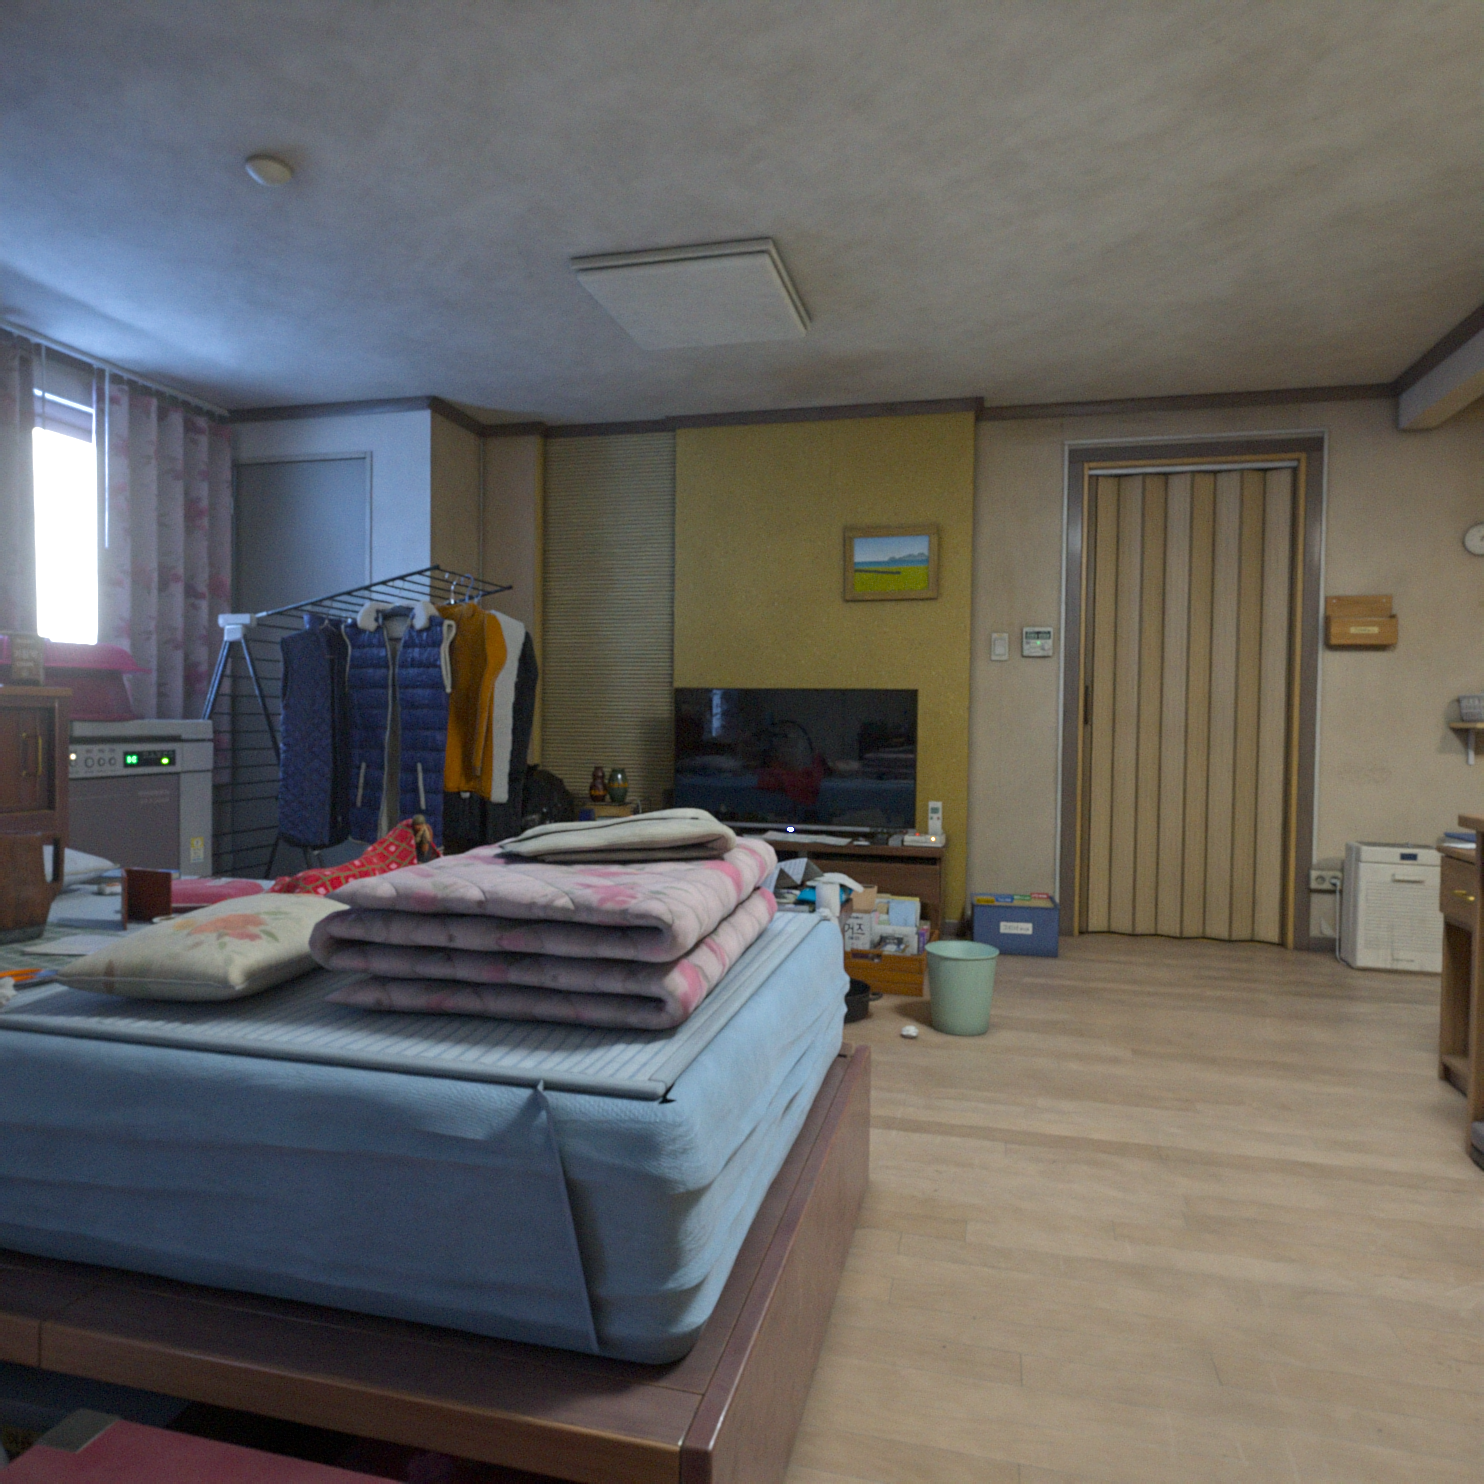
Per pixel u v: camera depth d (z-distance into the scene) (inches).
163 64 83.31
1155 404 164.91
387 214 107.75
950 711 168.91
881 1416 51.94
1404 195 101.10
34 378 145.94
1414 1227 72.40
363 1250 41.73
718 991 54.71
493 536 186.99
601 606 185.16
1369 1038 116.43
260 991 53.50
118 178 101.22
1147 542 168.84
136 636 161.49
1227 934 166.93
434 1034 46.77
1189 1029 118.93
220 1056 44.61
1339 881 158.19
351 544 174.67
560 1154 39.19
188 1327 41.47
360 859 71.91
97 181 101.85
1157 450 165.44
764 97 86.62
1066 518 169.11
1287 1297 63.29
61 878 67.14
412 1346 40.42
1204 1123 90.84
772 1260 46.94
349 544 174.77
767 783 166.29
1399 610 157.64
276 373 158.59
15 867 62.77
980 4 75.05
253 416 177.92
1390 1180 79.88
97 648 122.64
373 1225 41.65
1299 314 130.56
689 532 179.33
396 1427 37.63
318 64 83.03
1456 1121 92.10
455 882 49.55
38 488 152.90
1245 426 162.43
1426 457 156.30
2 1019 47.97
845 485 172.40
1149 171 97.36
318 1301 42.71
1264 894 166.27
